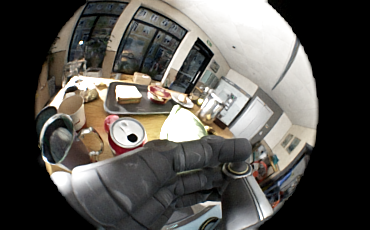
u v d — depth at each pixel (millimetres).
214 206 191
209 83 2957
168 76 2253
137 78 1502
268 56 648
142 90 458
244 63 1820
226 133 563
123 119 113
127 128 104
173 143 52
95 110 194
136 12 692
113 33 778
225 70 3264
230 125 3415
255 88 2432
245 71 2275
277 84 966
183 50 1850
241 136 3005
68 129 51
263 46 565
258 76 1706
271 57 584
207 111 484
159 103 412
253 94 2536
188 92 3280
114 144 80
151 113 312
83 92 167
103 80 337
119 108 264
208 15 776
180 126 200
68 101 74
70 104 83
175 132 191
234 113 2919
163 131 207
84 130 58
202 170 57
